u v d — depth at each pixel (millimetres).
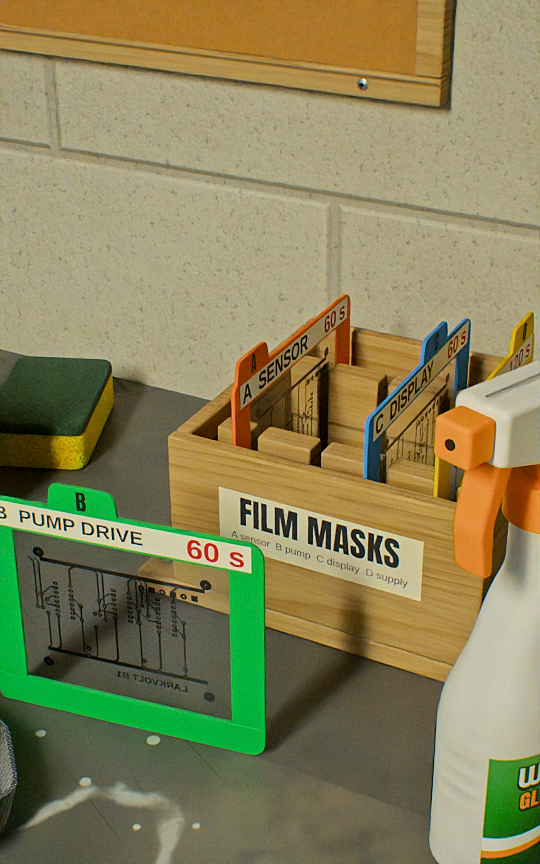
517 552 538
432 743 667
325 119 842
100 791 642
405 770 651
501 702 545
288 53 823
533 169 794
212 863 603
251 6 822
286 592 729
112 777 650
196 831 620
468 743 554
